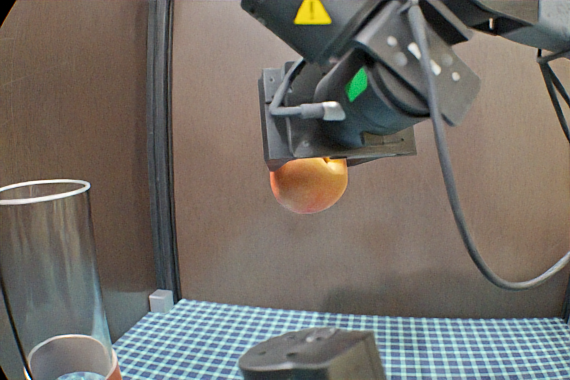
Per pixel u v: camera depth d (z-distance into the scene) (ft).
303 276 2.833
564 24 0.750
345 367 0.614
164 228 2.771
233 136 2.723
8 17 1.230
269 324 2.682
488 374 2.065
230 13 2.577
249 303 2.927
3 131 1.404
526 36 0.841
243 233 2.836
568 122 2.405
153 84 2.614
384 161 2.621
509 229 2.586
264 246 2.832
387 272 2.749
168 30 2.602
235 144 2.731
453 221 2.628
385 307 2.795
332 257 2.781
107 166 2.248
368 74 0.753
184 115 2.743
